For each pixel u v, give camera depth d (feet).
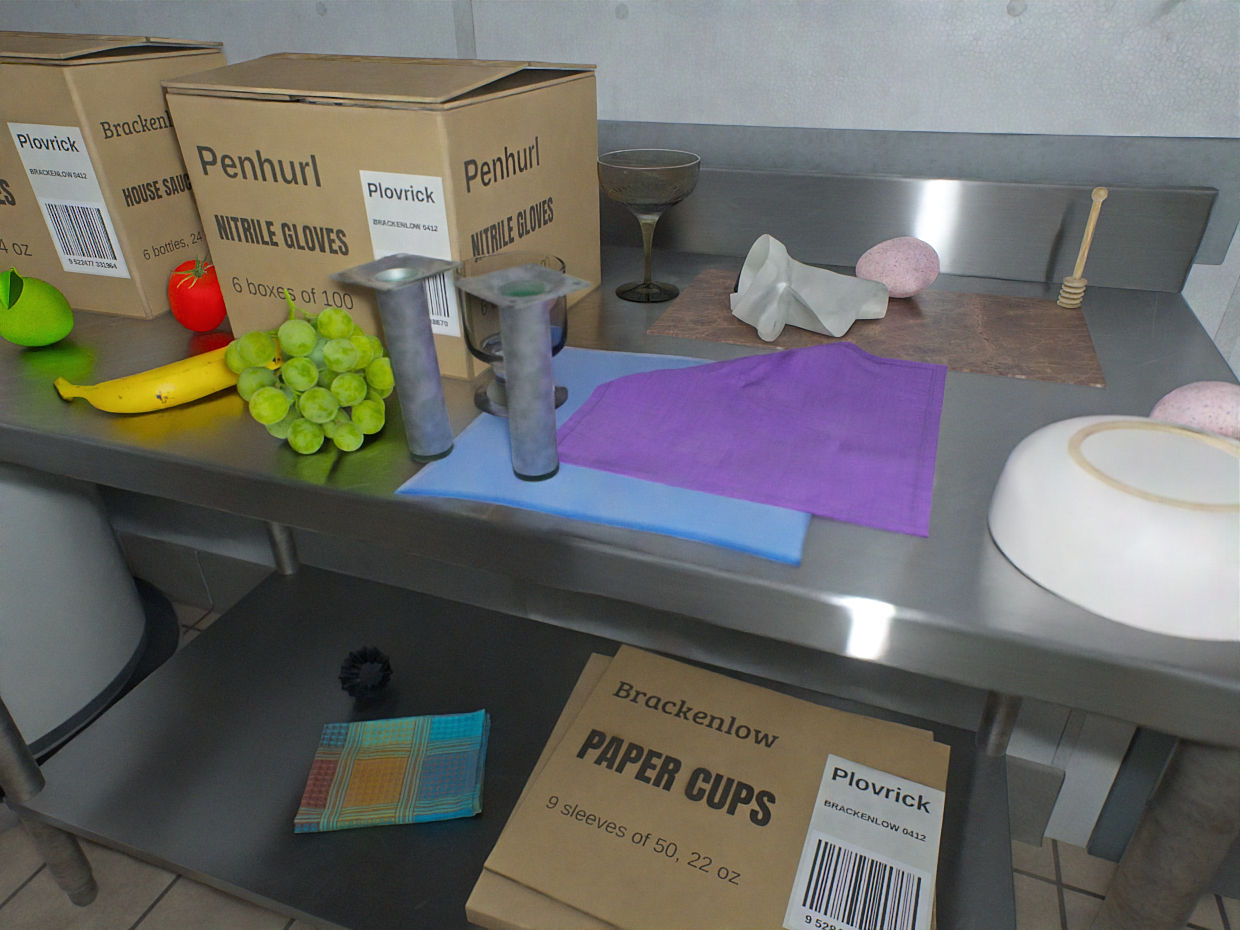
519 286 1.629
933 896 3.021
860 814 3.307
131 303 2.624
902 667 1.446
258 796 3.563
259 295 2.359
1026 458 1.517
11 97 2.373
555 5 3.118
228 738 3.838
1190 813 1.548
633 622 4.538
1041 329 2.476
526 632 4.425
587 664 4.075
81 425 2.017
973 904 3.123
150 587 5.780
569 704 3.851
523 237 2.326
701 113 3.118
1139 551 1.311
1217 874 4.063
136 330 2.568
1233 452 1.487
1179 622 1.321
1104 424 1.567
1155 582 1.310
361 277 1.659
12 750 3.462
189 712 3.979
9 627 4.169
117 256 2.546
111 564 4.825
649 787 3.421
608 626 4.622
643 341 2.459
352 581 4.825
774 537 1.572
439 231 2.024
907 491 1.709
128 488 1.990
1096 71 2.651
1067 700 1.358
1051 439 1.537
